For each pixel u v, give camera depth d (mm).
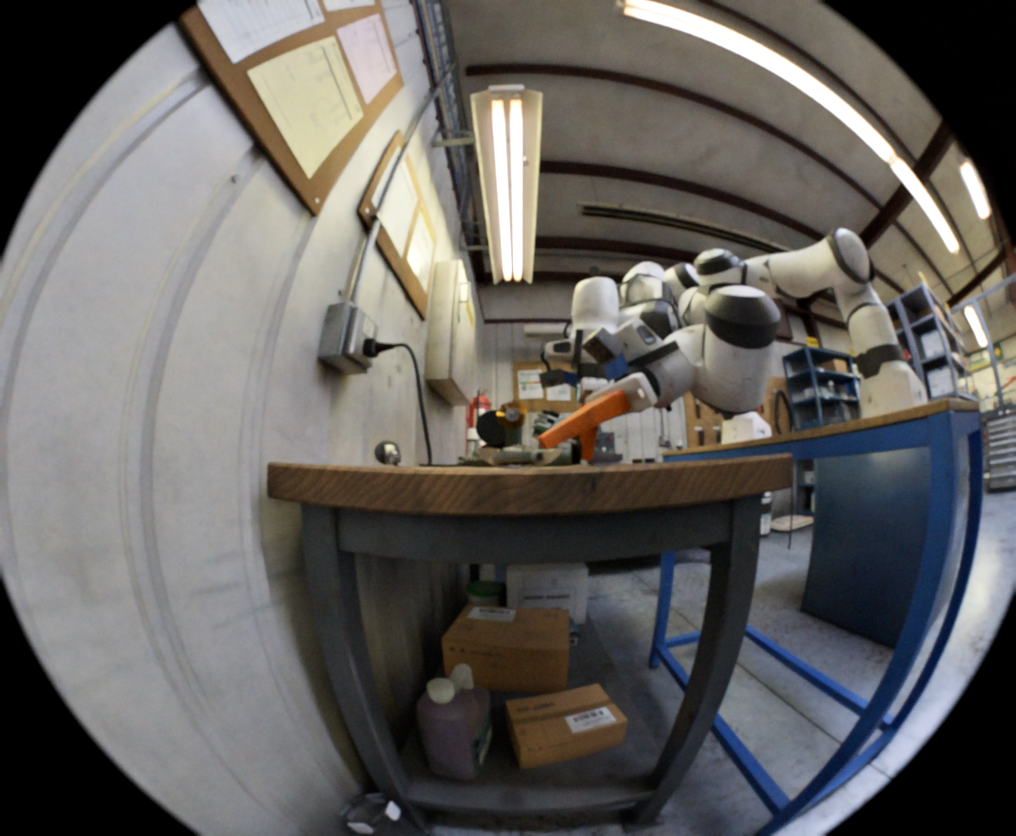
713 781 204
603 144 1793
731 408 331
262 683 178
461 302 1074
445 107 863
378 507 261
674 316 494
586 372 496
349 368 467
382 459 483
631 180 2054
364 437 589
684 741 213
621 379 378
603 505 257
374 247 562
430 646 835
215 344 211
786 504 2514
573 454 488
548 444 336
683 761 199
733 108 1044
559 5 518
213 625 154
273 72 101
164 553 127
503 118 680
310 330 386
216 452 217
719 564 292
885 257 1609
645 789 197
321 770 162
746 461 259
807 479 2402
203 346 194
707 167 1772
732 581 263
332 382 458
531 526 292
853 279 276
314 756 178
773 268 448
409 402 854
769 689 465
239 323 242
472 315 1429
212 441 212
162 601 107
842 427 276
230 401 239
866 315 275
